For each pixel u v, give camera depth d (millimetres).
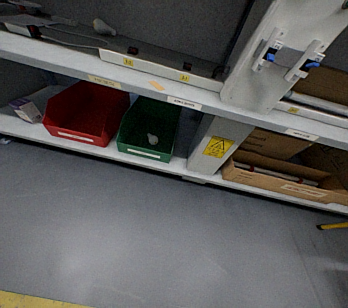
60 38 492
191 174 714
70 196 637
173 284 511
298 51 286
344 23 251
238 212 759
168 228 633
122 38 676
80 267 490
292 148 743
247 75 340
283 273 609
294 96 435
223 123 463
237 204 792
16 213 554
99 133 766
